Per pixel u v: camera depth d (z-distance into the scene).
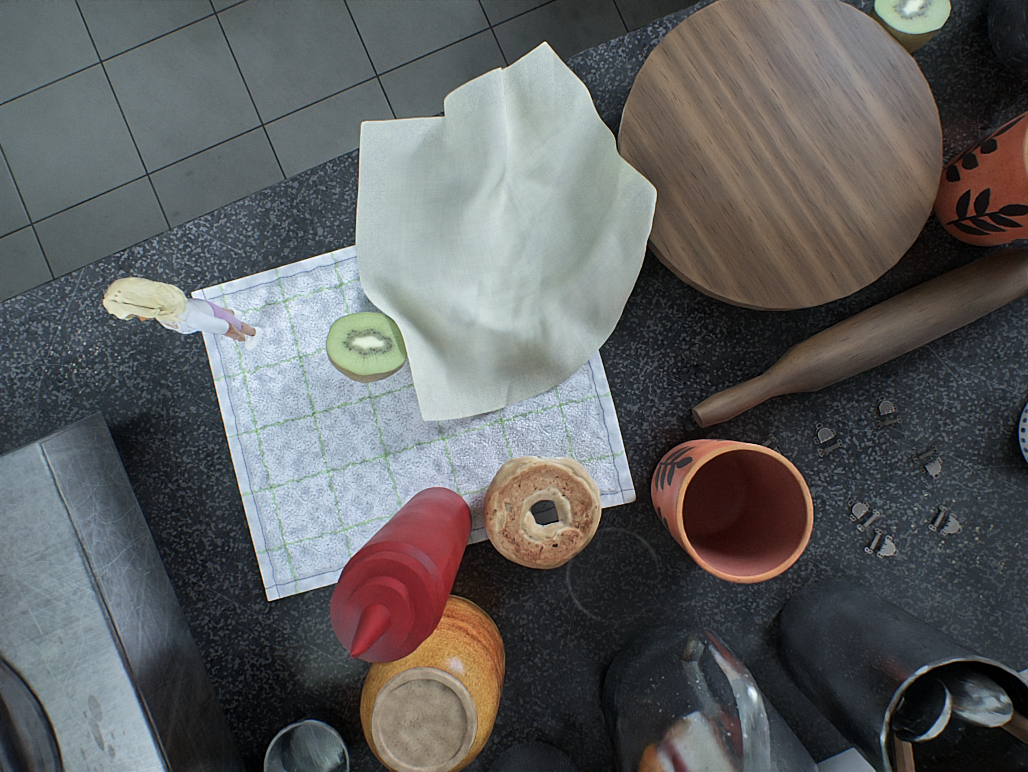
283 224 0.426
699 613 0.415
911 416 0.420
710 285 0.384
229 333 0.348
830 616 0.369
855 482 0.418
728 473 0.412
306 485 0.415
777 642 0.409
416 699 0.333
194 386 0.422
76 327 0.423
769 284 0.384
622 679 0.377
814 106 0.388
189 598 0.416
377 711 0.331
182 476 0.419
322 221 0.426
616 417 0.416
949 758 0.334
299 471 0.415
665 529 0.417
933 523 0.417
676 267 0.386
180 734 0.345
